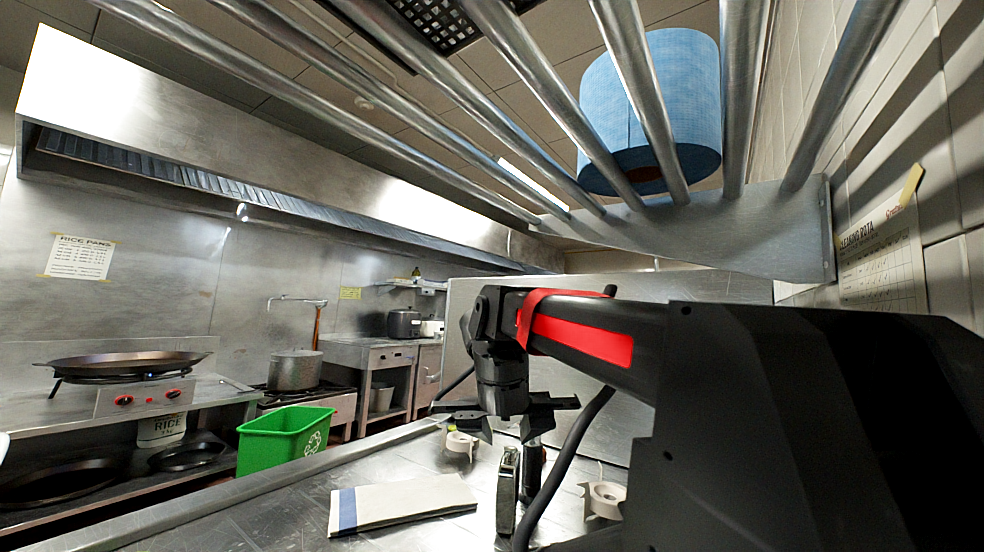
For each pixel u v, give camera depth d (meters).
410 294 3.674
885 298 0.287
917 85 0.235
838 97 0.275
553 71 0.269
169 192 2.089
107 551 0.373
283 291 2.616
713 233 0.520
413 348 2.729
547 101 0.295
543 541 0.417
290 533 0.414
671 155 0.386
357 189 2.021
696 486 0.078
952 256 0.204
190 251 2.165
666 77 0.402
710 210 0.527
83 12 1.290
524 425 0.399
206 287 2.228
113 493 1.371
